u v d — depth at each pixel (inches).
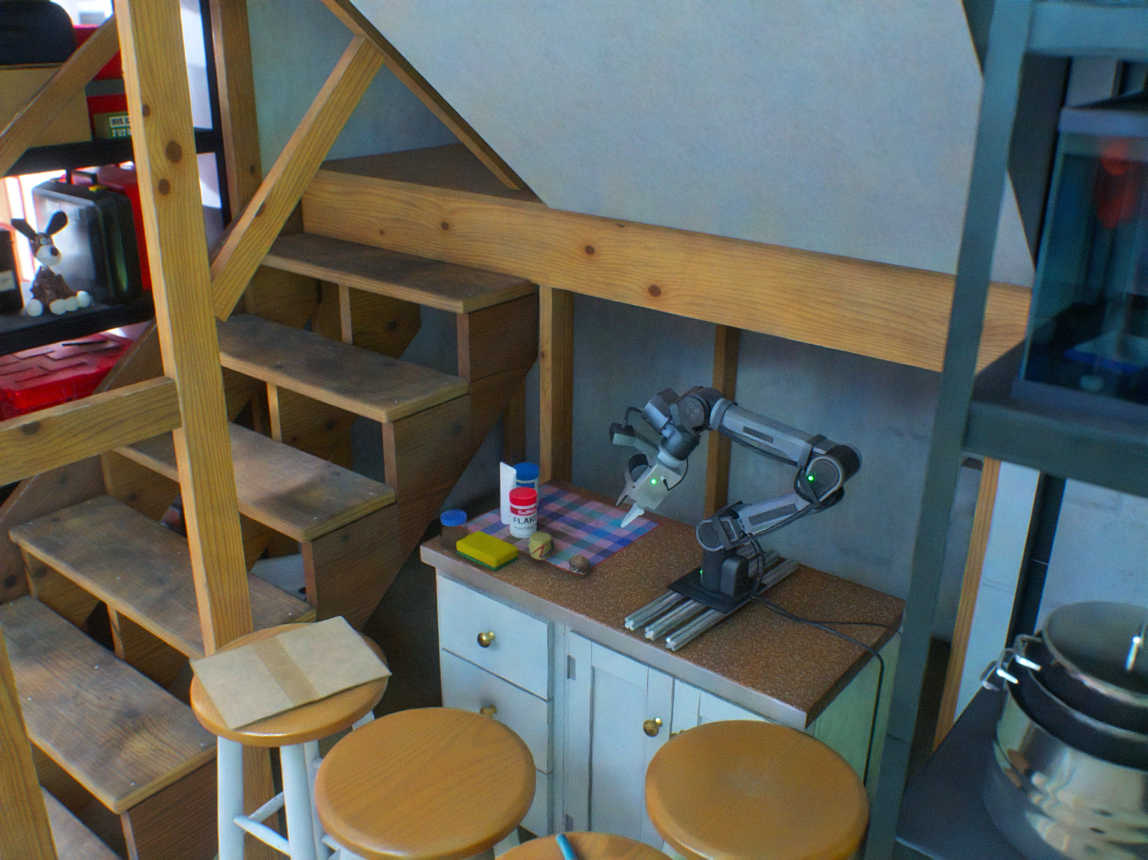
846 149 64.76
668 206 84.54
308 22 117.09
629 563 84.90
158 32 63.87
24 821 69.87
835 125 62.68
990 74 41.52
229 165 114.21
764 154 69.75
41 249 105.56
